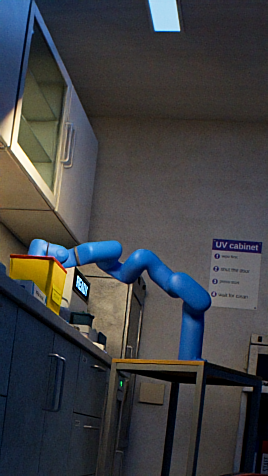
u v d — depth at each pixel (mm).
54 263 2325
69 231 3425
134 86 4070
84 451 2846
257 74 3703
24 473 2024
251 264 4247
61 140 3074
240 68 3670
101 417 3160
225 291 4274
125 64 3819
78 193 3472
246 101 4043
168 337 4340
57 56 2872
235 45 3444
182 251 4362
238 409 4201
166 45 3553
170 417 3239
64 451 2494
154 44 3560
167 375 3193
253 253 4250
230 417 4209
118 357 3830
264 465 3805
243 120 4304
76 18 3405
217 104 4143
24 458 2008
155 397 4305
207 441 4230
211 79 3846
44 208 3092
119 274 3000
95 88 4162
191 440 2637
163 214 4410
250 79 3772
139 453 4325
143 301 4342
